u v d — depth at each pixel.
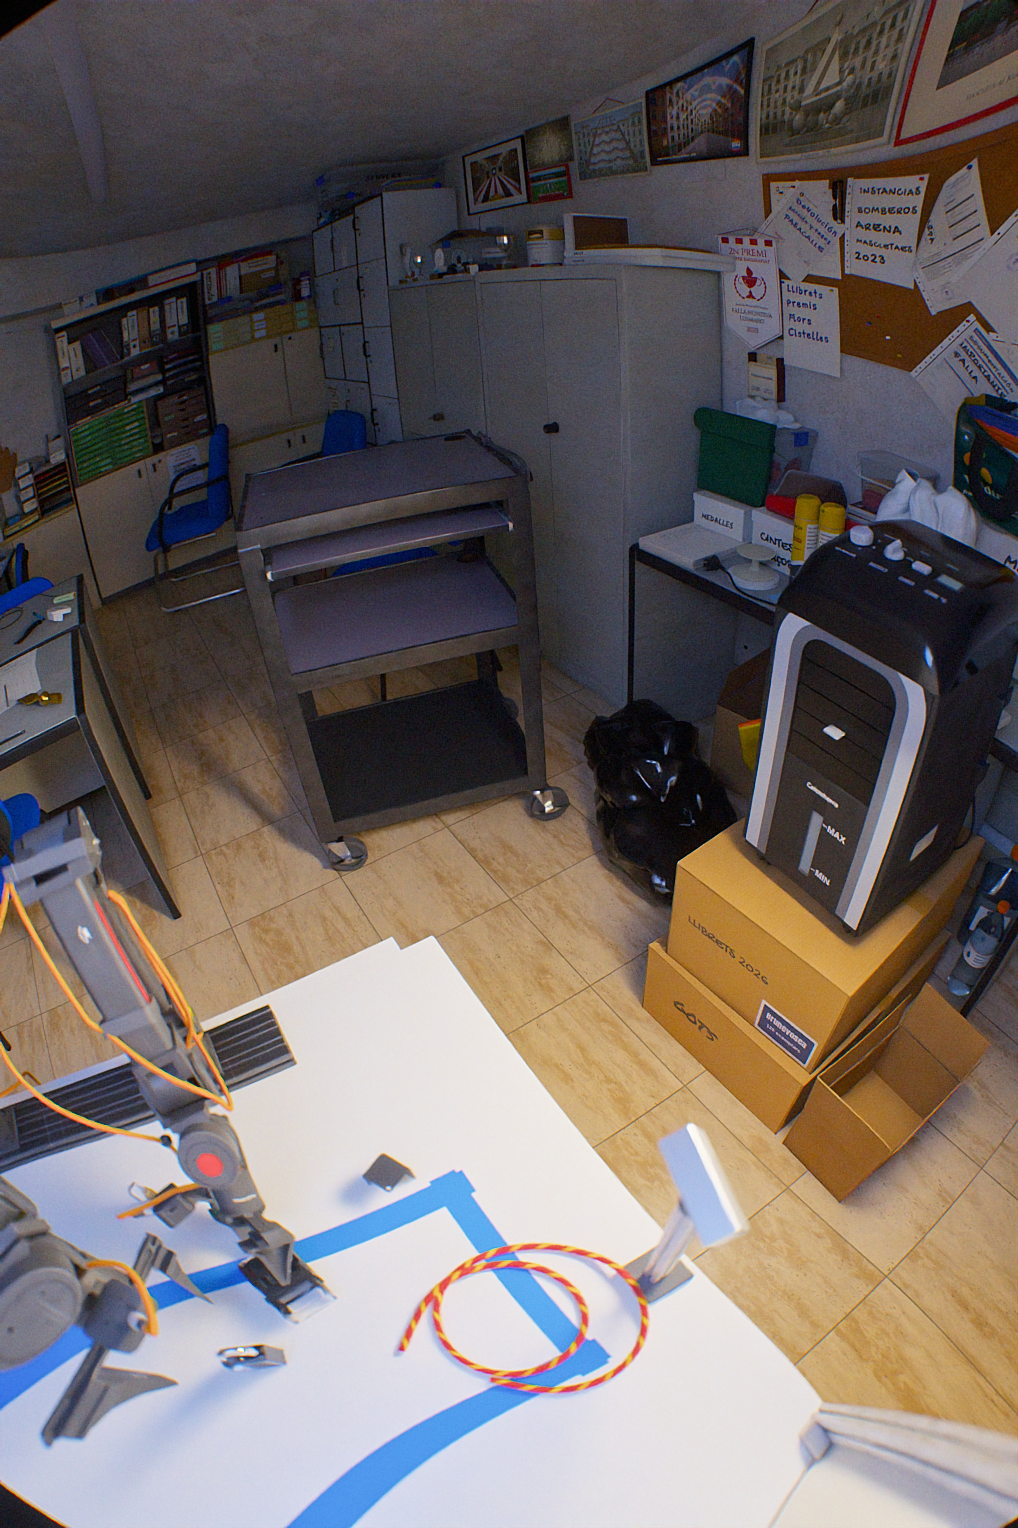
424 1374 0.522
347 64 1.373
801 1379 0.483
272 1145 0.765
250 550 1.493
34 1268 0.358
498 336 2.329
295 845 2.234
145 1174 0.706
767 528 1.840
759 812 1.248
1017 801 1.685
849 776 1.029
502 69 1.492
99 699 1.997
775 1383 0.484
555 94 1.714
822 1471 0.413
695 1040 1.546
